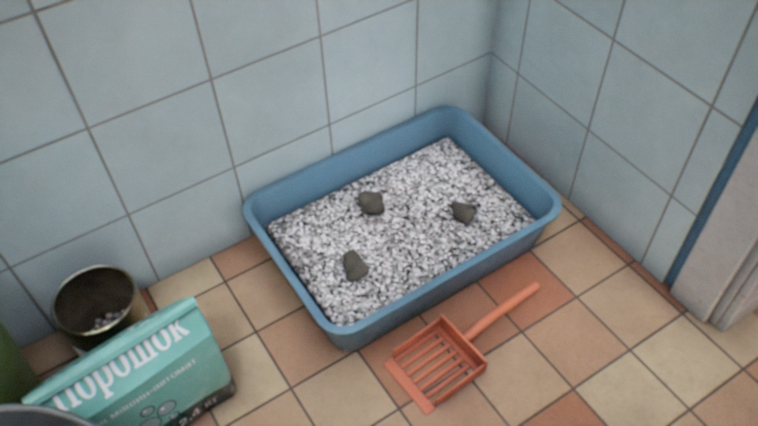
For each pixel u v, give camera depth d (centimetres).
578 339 93.1
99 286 89.4
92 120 77.5
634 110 88.0
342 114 99.4
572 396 87.9
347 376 90.4
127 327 83.3
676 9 75.9
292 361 92.0
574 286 98.5
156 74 78.2
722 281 87.3
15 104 71.3
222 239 102.5
